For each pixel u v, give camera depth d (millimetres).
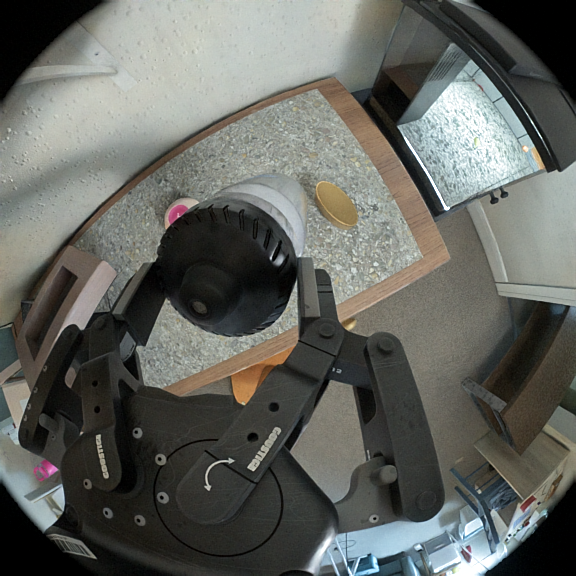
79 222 406
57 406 55
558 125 102
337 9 184
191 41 181
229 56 241
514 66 86
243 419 51
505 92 125
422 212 371
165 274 104
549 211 544
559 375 706
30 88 78
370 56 324
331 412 1229
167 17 122
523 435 741
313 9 180
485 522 708
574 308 675
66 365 64
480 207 996
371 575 1142
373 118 436
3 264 273
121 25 96
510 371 999
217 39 197
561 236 522
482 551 868
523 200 676
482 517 772
